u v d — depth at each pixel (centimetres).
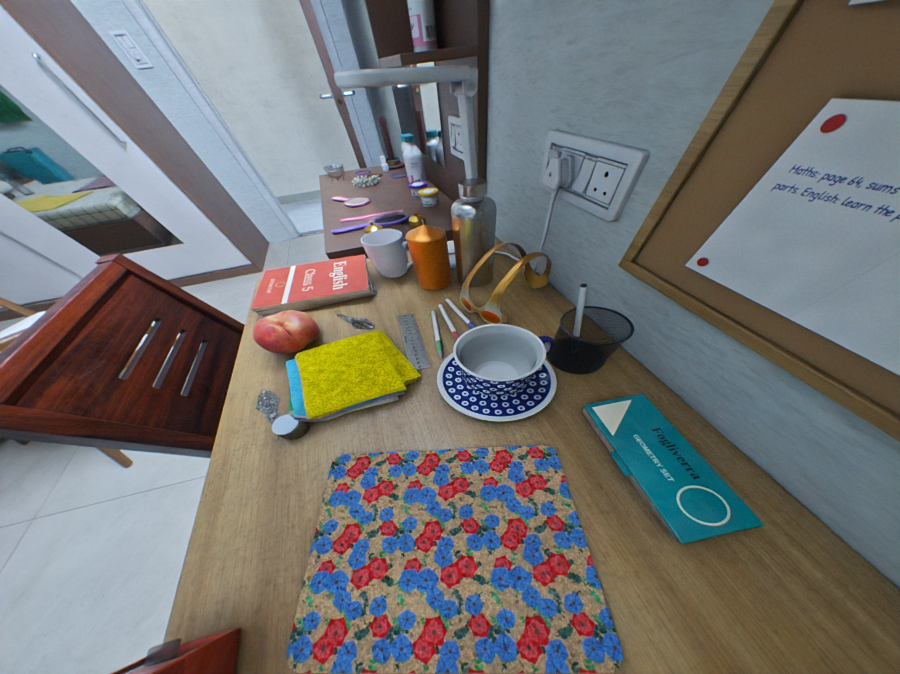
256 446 35.6
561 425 33.9
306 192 311.0
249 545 28.1
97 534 92.6
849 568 23.1
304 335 43.2
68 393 34.8
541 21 33.9
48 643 74.8
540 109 39.5
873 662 19.7
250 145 265.1
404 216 78.6
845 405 20.0
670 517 24.9
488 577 24.4
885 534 21.8
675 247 27.8
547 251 51.3
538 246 53.5
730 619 21.7
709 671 20.0
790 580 22.9
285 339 41.6
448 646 21.8
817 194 17.6
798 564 23.5
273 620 24.0
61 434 31.9
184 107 162.7
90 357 38.7
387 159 120.5
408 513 28.4
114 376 40.3
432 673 21.1
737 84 19.1
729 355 27.8
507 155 51.8
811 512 25.9
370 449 33.9
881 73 14.4
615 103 29.1
